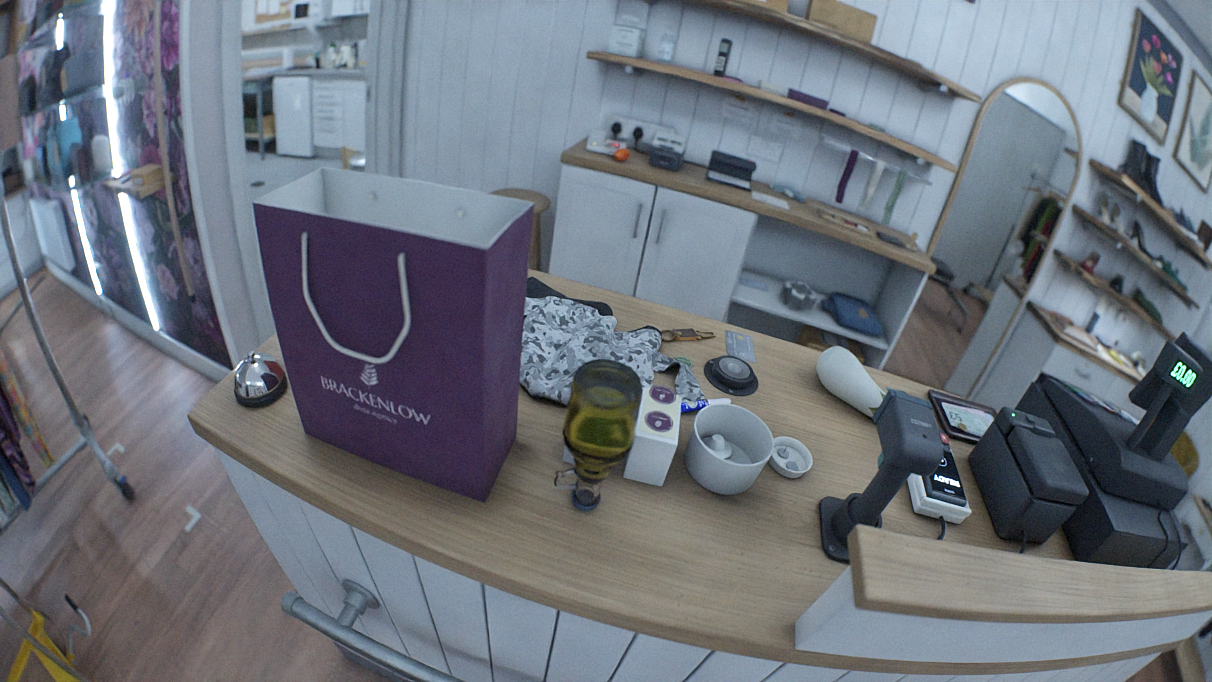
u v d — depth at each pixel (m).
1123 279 1.599
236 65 1.126
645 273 2.018
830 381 0.777
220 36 1.000
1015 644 0.379
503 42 1.942
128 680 0.668
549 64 1.968
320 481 0.488
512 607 0.531
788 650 0.435
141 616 0.841
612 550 0.505
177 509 1.176
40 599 0.628
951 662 0.416
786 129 1.903
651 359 0.755
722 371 0.774
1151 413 0.480
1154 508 0.516
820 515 0.581
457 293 0.376
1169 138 1.182
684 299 2.041
